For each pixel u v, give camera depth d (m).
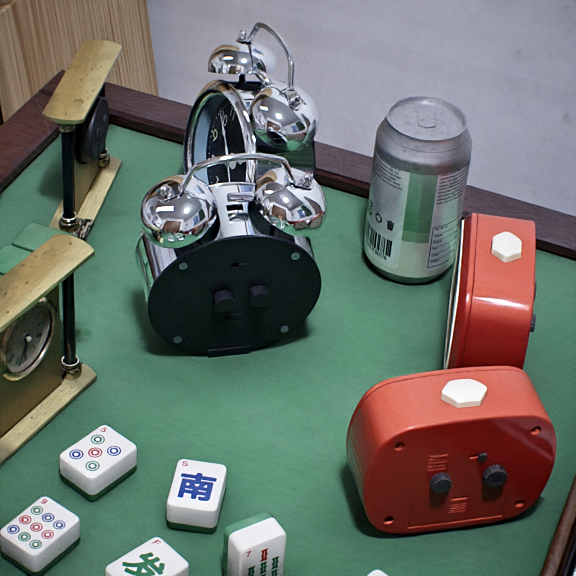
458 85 1.704
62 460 0.951
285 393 1.039
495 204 1.198
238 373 1.051
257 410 1.025
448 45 1.681
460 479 0.922
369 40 1.716
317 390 1.043
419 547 0.941
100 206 1.178
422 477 0.913
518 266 1.004
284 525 0.948
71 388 1.023
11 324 0.943
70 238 0.980
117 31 1.720
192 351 1.054
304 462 0.991
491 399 0.906
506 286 0.990
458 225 1.117
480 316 0.986
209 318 1.032
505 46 1.654
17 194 1.191
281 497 0.966
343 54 1.739
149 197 0.981
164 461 0.984
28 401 0.997
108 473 0.949
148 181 1.214
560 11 1.606
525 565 0.935
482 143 1.733
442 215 1.093
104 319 1.085
